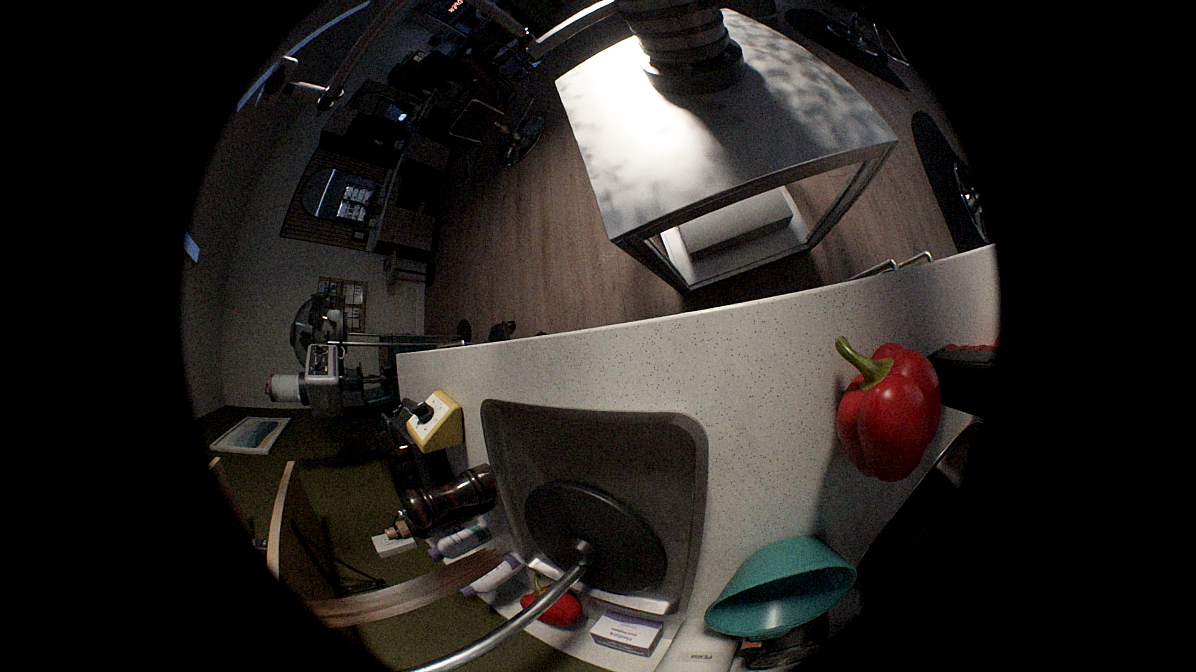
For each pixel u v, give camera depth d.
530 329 1.462
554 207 1.438
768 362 0.128
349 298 1.688
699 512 0.115
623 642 0.082
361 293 1.810
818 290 0.111
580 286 1.284
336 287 1.538
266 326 0.748
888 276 0.073
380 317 2.027
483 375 0.285
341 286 1.616
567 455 0.203
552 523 0.190
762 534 0.100
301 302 1.172
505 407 0.220
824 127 0.158
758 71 0.200
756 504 0.112
